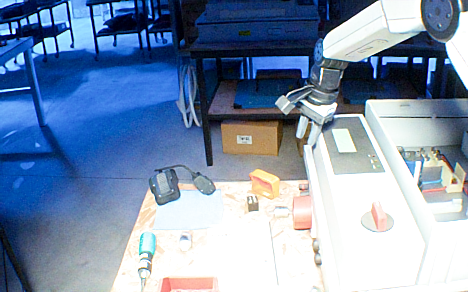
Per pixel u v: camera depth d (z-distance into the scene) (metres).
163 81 4.468
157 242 0.971
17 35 5.468
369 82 2.921
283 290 0.816
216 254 0.923
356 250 0.583
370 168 0.768
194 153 3.028
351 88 2.885
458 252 0.576
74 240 2.227
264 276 0.854
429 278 0.604
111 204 2.525
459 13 0.418
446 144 1.004
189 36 3.227
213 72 3.338
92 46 6.281
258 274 0.860
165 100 3.975
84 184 2.744
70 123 3.673
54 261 2.071
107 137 3.358
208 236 0.980
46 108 4.071
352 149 0.834
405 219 0.630
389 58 4.755
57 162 3.040
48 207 2.520
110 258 2.092
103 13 8.225
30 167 2.996
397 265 0.594
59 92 4.473
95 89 4.437
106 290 1.888
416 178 0.798
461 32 0.417
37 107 3.573
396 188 0.706
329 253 0.702
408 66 3.021
